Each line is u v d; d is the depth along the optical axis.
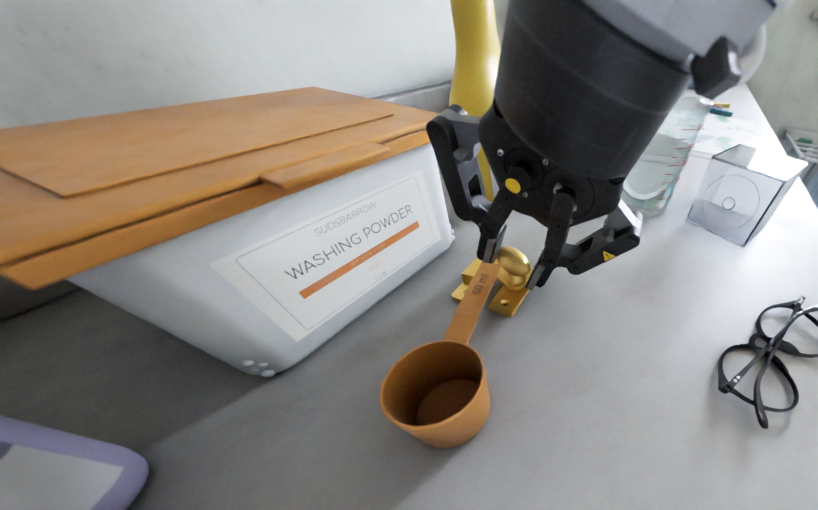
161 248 0.110
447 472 0.144
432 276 0.245
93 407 0.153
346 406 0.163
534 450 0.155
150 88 0.218
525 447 0.155
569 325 0.218
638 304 0.239
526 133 0.109
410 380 0.153
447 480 0.142
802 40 1.186
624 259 0.282
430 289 0.234
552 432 0.162
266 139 0.145
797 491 0.150
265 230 0.137
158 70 0.219
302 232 0.151
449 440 0.141
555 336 0.210
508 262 0.207
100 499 0.116
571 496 0.141
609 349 0.205
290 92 0.215
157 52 0.216
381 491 0.137
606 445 0.159
